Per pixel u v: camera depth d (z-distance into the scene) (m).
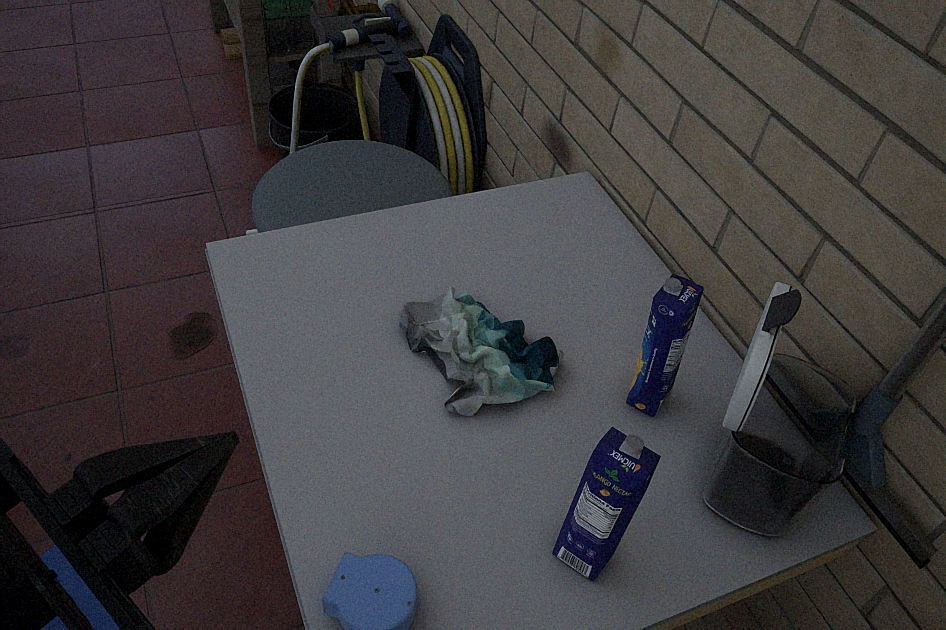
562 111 1.215
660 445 0.823
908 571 0.762
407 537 0.727
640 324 0.944
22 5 2.923
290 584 1.474
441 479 0.773
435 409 0.831
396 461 0.782
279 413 0.810
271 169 1.329
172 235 2.112
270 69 2.683
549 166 1.293
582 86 1.135
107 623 0.644
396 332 0.902
